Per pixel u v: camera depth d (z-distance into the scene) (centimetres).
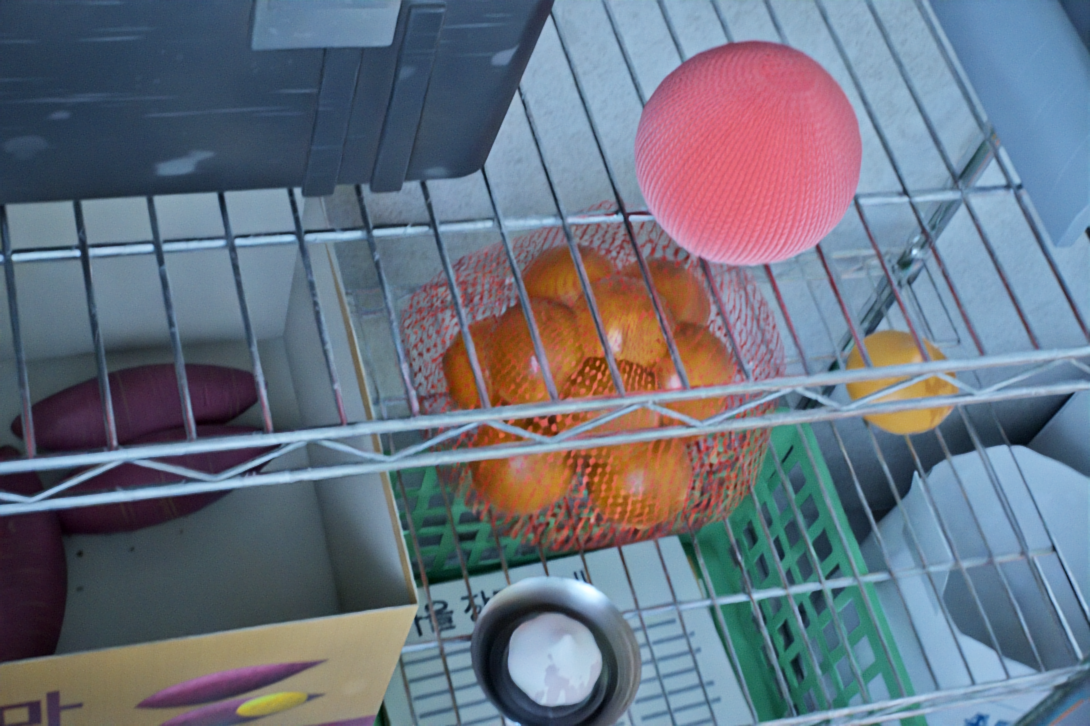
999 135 69.7
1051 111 66.6
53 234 89.9
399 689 133.0
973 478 146.3
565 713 93.9
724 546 148.7
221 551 95.1
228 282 97.7
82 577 92.3
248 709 82.8
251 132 56.0
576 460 96.2
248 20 51.1
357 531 88.5
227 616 92.9
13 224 88.3
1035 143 67.1
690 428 61.2
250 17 50.8
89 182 56.2
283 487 98.3
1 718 76.0
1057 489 144.6
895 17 103.2
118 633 90.9
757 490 142.3
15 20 48.6
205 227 92.6
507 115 101.7
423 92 55.6
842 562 130.3
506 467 93.7
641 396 58.1
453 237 111.1
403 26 53.1
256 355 55.5
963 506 150.8
